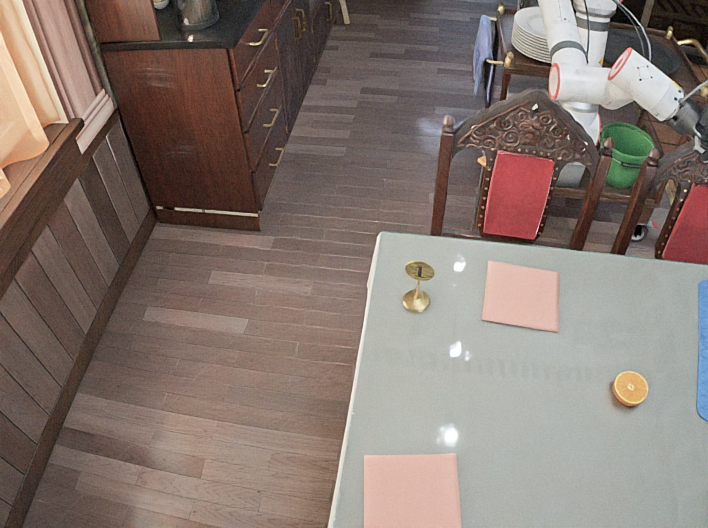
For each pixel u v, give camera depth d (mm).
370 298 1205
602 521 860
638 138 2082
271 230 2390
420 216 2407
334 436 1775
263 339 2032
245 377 1931
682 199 1297
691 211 1299
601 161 1289
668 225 1362
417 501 908
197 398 1881
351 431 1008
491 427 997
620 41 1883
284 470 1704
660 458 923
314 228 2386
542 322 1134
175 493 1657
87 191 1882
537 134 1287
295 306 2123
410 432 1001
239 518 1603
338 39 3501
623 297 1172
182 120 1988
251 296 2163
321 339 2022
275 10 2149
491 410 1020
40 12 1466
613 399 1013
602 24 1278
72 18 1631
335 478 1681
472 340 1124
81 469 1707
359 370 1086
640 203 1326
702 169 1227
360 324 2058
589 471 924
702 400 982
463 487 926
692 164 1224
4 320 1491
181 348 2017
